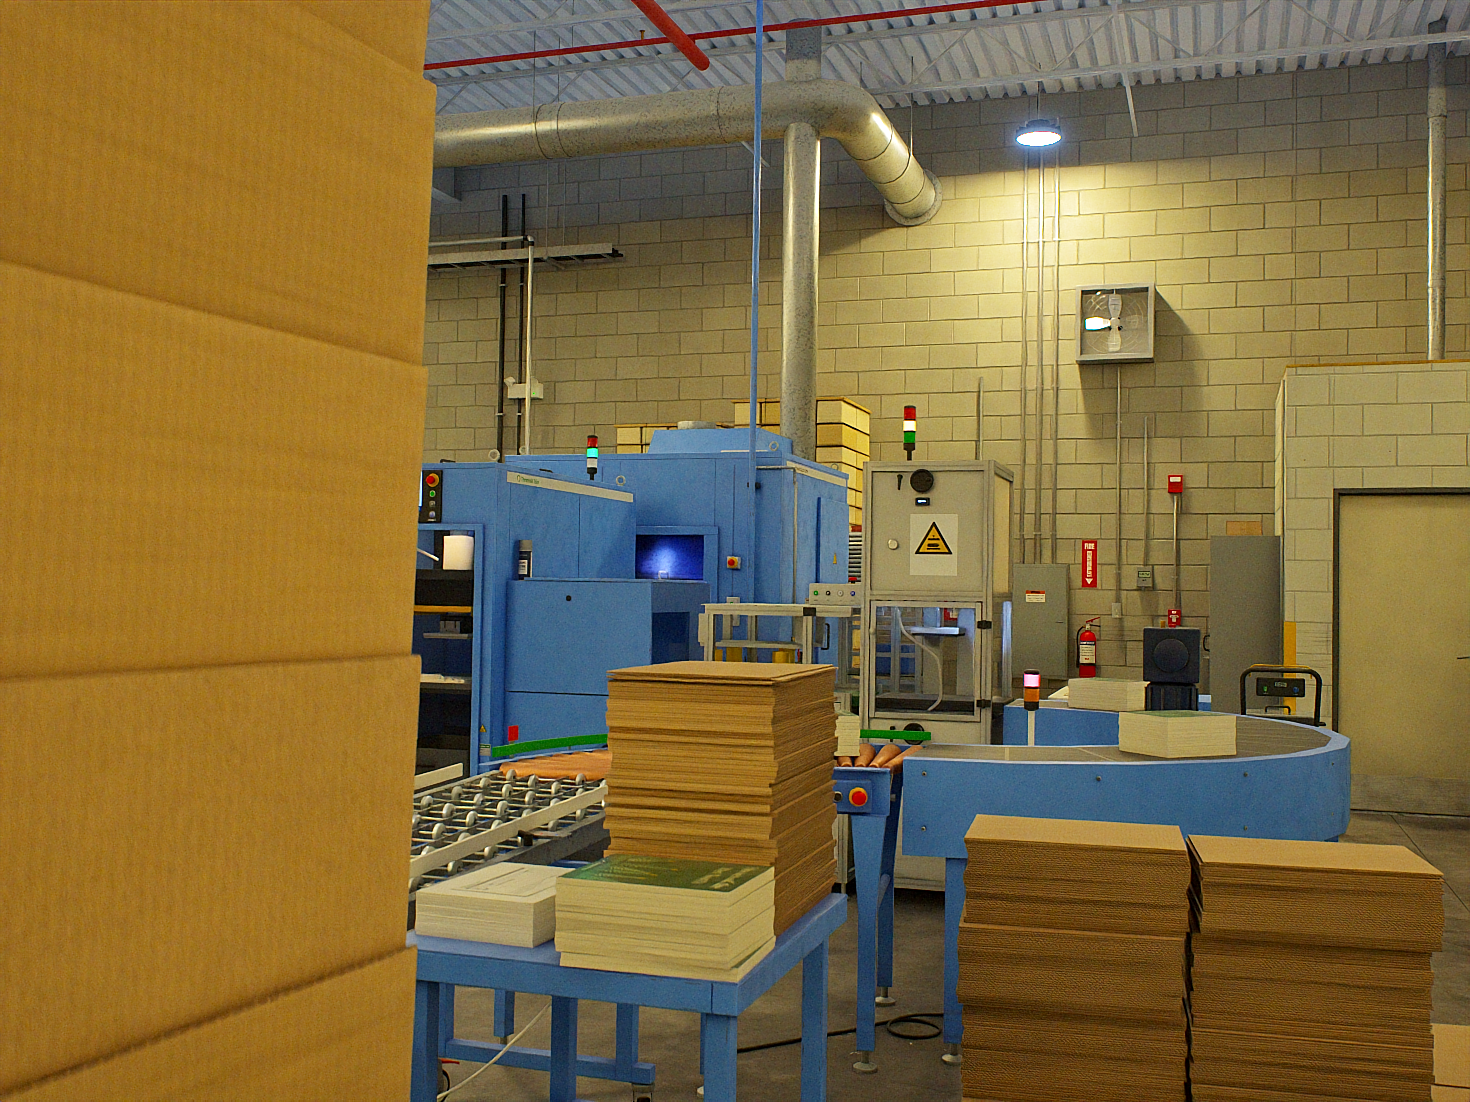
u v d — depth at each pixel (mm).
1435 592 9207
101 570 552
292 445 648
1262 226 11210
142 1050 567
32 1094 520
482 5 10174
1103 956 2590
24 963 521
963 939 2646
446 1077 3783
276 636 644
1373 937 2493
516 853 2944
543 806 3529
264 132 630
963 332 11928
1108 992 2587
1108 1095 2601
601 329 12967
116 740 555
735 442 9015
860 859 4106
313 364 659
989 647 6173
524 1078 3990
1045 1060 2626
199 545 599
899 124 12154
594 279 13003
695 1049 4265
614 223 12963
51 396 528
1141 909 2597
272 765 637
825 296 12313
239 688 615
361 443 692
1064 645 11438
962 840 4150
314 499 663
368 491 699
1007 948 2628
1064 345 11664
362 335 698
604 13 9196
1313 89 11122
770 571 8471
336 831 680
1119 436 11481
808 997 2644
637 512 8750
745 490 8535
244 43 617
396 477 719
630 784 2387
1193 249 11368
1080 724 6061
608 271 12962
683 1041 4339
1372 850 2697
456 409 13416
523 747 4188
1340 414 9331
